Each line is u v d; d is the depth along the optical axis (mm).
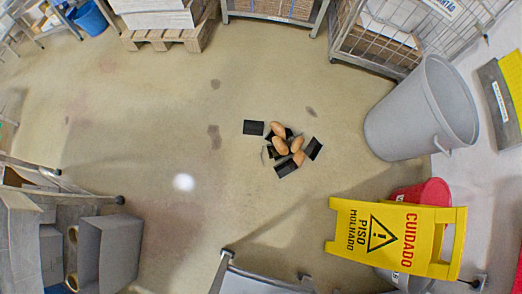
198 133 932
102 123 925
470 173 537
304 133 955
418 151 651
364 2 569
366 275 749
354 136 964
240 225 817
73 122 918
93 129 912
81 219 496
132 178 849
